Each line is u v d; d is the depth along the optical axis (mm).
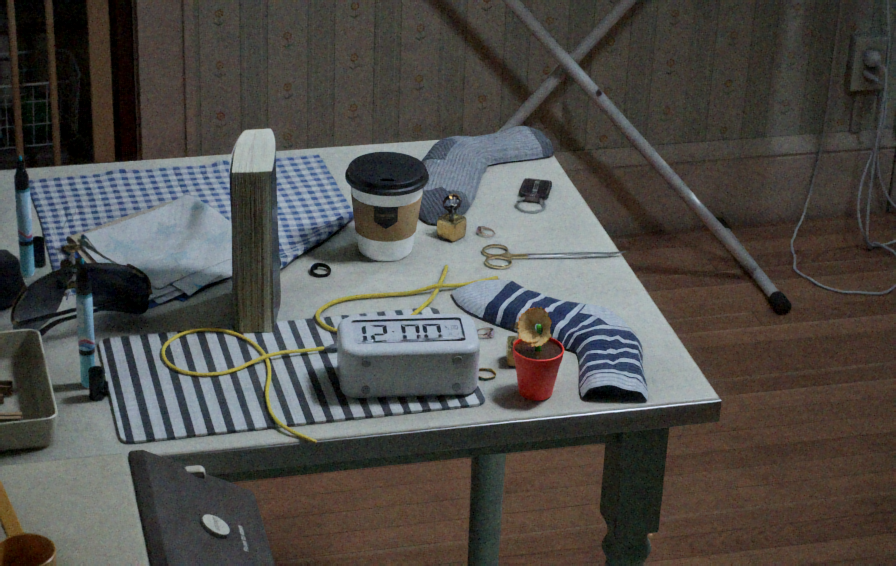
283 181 2424
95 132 3945
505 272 2246
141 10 3823
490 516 2736
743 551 3328
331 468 2016
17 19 4164
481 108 4109
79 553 1633
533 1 4027
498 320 2139
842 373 3836
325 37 3957
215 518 1723
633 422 2020
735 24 4158
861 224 4243
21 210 2157
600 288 2222
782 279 4155
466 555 3291
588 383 2018
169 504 1709
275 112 4005
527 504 3422
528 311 1997
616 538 2146
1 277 2107
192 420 1954
